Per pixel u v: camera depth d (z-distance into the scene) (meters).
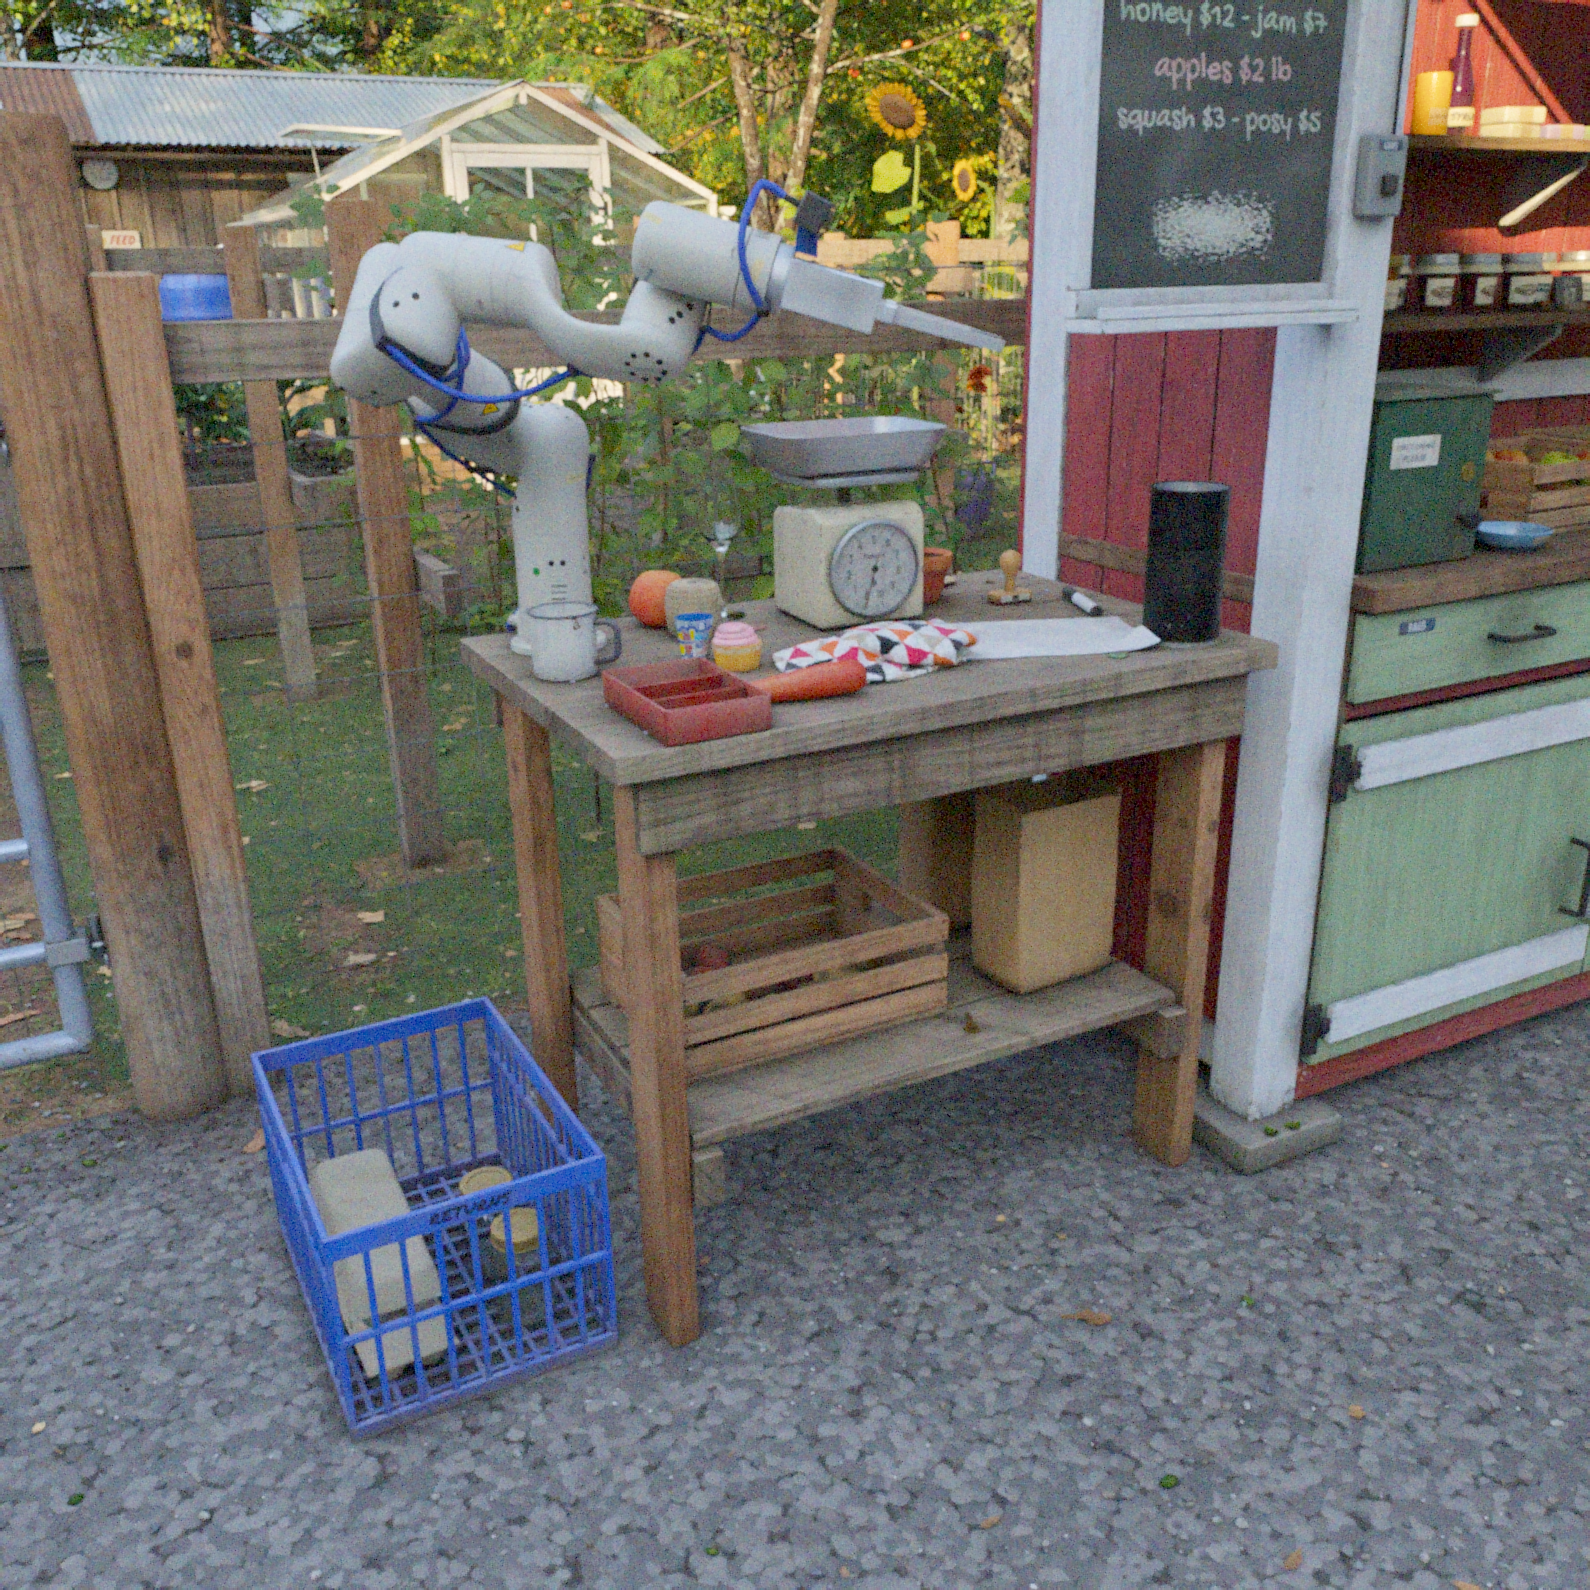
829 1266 1.972
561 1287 1.926
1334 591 1.941
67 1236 2.064
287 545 4.466
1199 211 1.677
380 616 3.109
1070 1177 2.153
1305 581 1.912
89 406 2.001
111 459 2.042
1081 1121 2.293
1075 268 1.619
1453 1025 2.360
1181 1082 2.123
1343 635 1.974
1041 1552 1.529
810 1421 1.708
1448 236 2.682
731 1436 1.688
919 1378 1.771
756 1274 1.959
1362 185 1.742
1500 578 2.028
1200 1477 1.619
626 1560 1.529
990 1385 1.758
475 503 3.249
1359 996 2.181
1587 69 2.720
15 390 1.966
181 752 2.208
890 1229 2.045
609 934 2.036
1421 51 2.526
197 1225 2.083
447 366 1.497
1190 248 1.687
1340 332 1.812
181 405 5.355
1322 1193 2.106
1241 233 1.715
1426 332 2.728
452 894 3.169
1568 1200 2.079
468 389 1.713
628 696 1.603
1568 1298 1.885
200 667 2.183
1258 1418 1.700
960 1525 1.563
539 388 1.483
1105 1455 1.651
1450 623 2.036
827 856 2.217
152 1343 1.854
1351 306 1.755
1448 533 2.052
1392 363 2.712
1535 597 2.104
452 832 3.520
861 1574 1.507
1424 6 2.500
